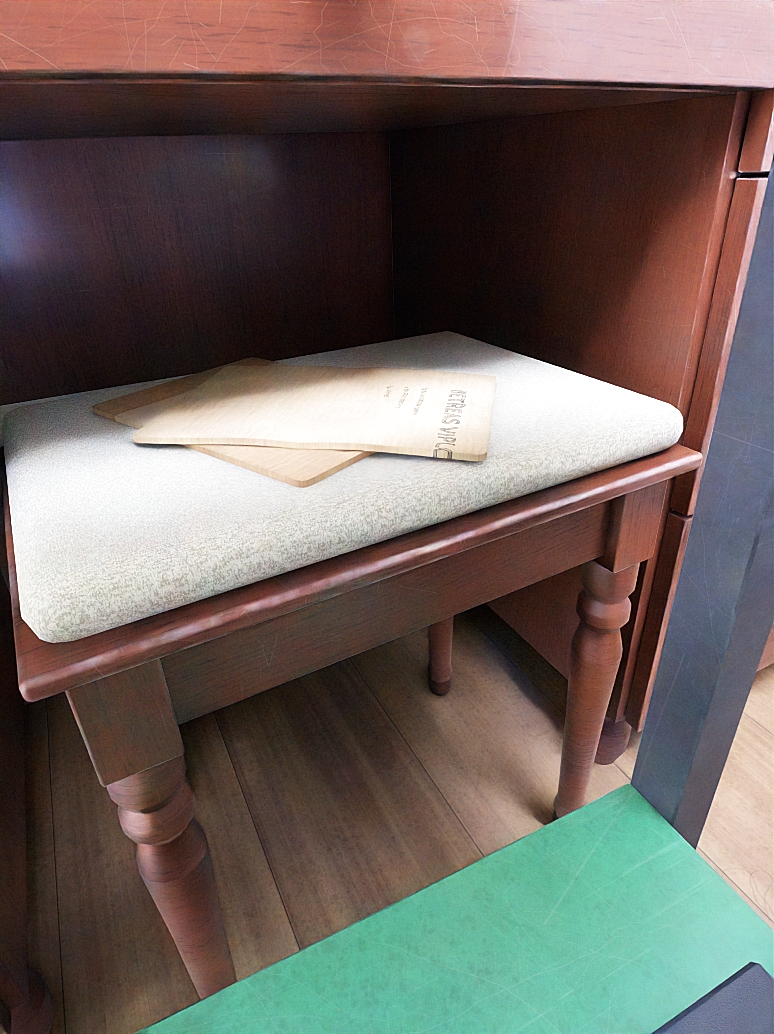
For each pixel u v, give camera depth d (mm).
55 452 382
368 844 639
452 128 645
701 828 422
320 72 262
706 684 343
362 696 817
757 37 350
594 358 548
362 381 454
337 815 668
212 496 324
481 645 894
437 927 348
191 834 373
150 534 293
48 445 392
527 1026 306
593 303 534
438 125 664
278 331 799
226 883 608
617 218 489
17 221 631
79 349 706
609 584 476
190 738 765
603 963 329
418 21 270
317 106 389
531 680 832
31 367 692
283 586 311
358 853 631
